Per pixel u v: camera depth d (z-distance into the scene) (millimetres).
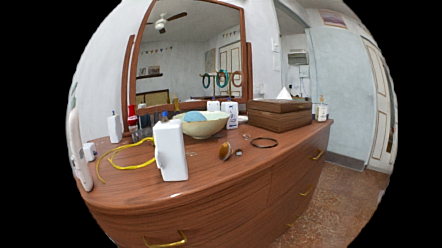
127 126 416
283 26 1747
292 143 357
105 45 279
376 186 587
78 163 63
